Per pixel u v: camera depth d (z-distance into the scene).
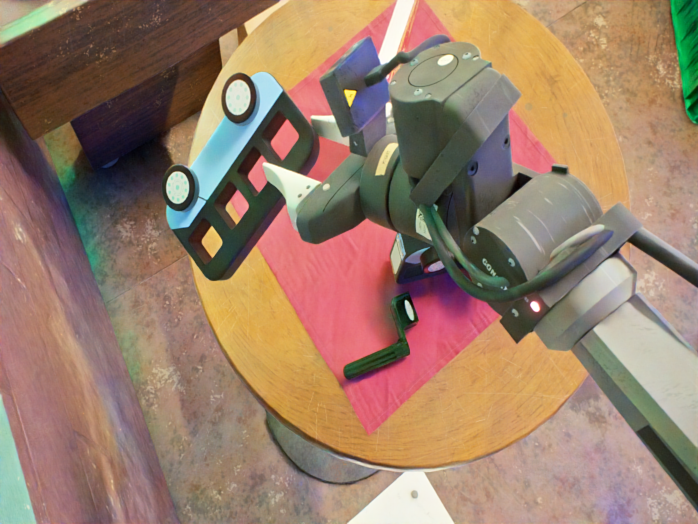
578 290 0.336
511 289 0.347
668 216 1.820
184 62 1.780
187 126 1.975
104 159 1.912
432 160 0.391
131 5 1.146
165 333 1.781
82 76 1.209
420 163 0.397
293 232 0.820
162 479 1.613
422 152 0.391
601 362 0.336
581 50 1.985
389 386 0.756
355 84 0.443
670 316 1.739
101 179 1.932
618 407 0.340
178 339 1.774
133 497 1.144
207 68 1.849
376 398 0.752
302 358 0.771
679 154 1.871
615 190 0.817
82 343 1.223
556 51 0.879
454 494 1.626
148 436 1.655
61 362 0.984
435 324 0.776
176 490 1.654
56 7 1.094
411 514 1.602
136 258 1.852
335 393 0.756
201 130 0.871
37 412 0.760
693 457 0.314
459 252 0.385
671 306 1.747
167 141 1.963
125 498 1.071
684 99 1.914
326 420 0.747
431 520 1.597
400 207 0.441
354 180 0.475
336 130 0.566
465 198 0.383
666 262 0.329
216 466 1.668
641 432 0.333
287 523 1.619
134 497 1.153
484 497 1.621
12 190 1.147
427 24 0.902
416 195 0.404
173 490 1.655
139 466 1.334
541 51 0.881
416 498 1.613
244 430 1.692
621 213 0.338
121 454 1.183
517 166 0.393
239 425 1.696
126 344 1.776
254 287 0.800
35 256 1.110
